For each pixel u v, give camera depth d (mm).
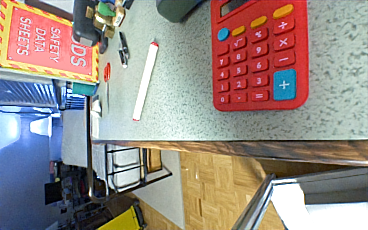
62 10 549
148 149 1325
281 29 80
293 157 87
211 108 137
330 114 74
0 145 2300
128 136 305
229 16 106
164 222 1429
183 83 168
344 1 68
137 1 277
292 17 76
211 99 137
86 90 603
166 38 196
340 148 70
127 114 311
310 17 79
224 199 901
